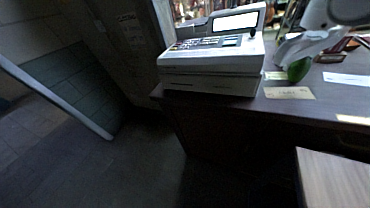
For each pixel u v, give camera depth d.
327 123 0.317
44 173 1.428
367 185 0.264
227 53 0.373
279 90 0.418
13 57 0.821
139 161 1.284
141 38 0.885
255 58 0.334
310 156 0.324
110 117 1.543
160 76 0.501
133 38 0.913
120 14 0.812
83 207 1.077
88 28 1.021
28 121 2.410
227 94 0.447
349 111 0.315
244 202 0.878
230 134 0.567
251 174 0.899
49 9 0.941
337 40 0.359
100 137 1.664
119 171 1.250
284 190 0.879
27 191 1.305
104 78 1.405
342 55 0.444
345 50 0.501
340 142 0.345
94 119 1.366
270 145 0.529
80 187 1.214
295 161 0.339
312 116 0.326
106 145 1.538
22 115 2.660
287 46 0.342
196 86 0.465
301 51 0.357
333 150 0.410
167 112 0.627
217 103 0.437
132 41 0.937
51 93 1.006
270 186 0.912
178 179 1.079
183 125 0.690
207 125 0.586
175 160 1.210
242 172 1.015
